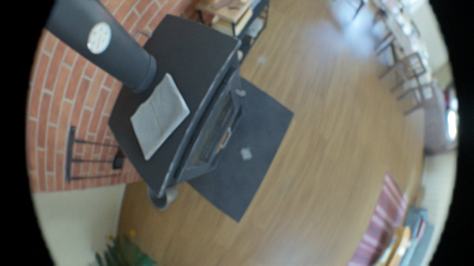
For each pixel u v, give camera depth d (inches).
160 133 15.03
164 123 15.24
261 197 47.78
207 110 18.30
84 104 13.65
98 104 17.50
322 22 55.20
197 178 49.21
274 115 50.49
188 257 45.71
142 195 49.42
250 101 51.42
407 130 45.52
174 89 15.52
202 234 46.91
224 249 45.88
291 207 46.77
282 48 53.74
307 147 48.97
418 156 41.67
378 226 41.06
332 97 50.53
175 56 16.67
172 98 15.54
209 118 18.38
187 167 18.69
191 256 45.76
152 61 15.60
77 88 10.78
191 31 17.05
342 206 45.24
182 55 16.61
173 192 44.84
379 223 41.23
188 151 17.82
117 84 21.06
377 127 47.80
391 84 49.76
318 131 49.34
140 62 13.25
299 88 51.49
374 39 53.77
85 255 18.62
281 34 54.63
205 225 47.32
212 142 26.70
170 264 45.24
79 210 20.41
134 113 16.10
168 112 15.42
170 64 16.57
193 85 16.00
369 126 48.19
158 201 42.71
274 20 55.74
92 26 4.68
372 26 55.23
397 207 40.35
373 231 41.13
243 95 22.80
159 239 46.89
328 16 55.76
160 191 14.80
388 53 52.38
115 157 25.84
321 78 51.64
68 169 10.86
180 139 15.35
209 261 45.33
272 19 55.85
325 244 43.68
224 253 45.66
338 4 57.28
